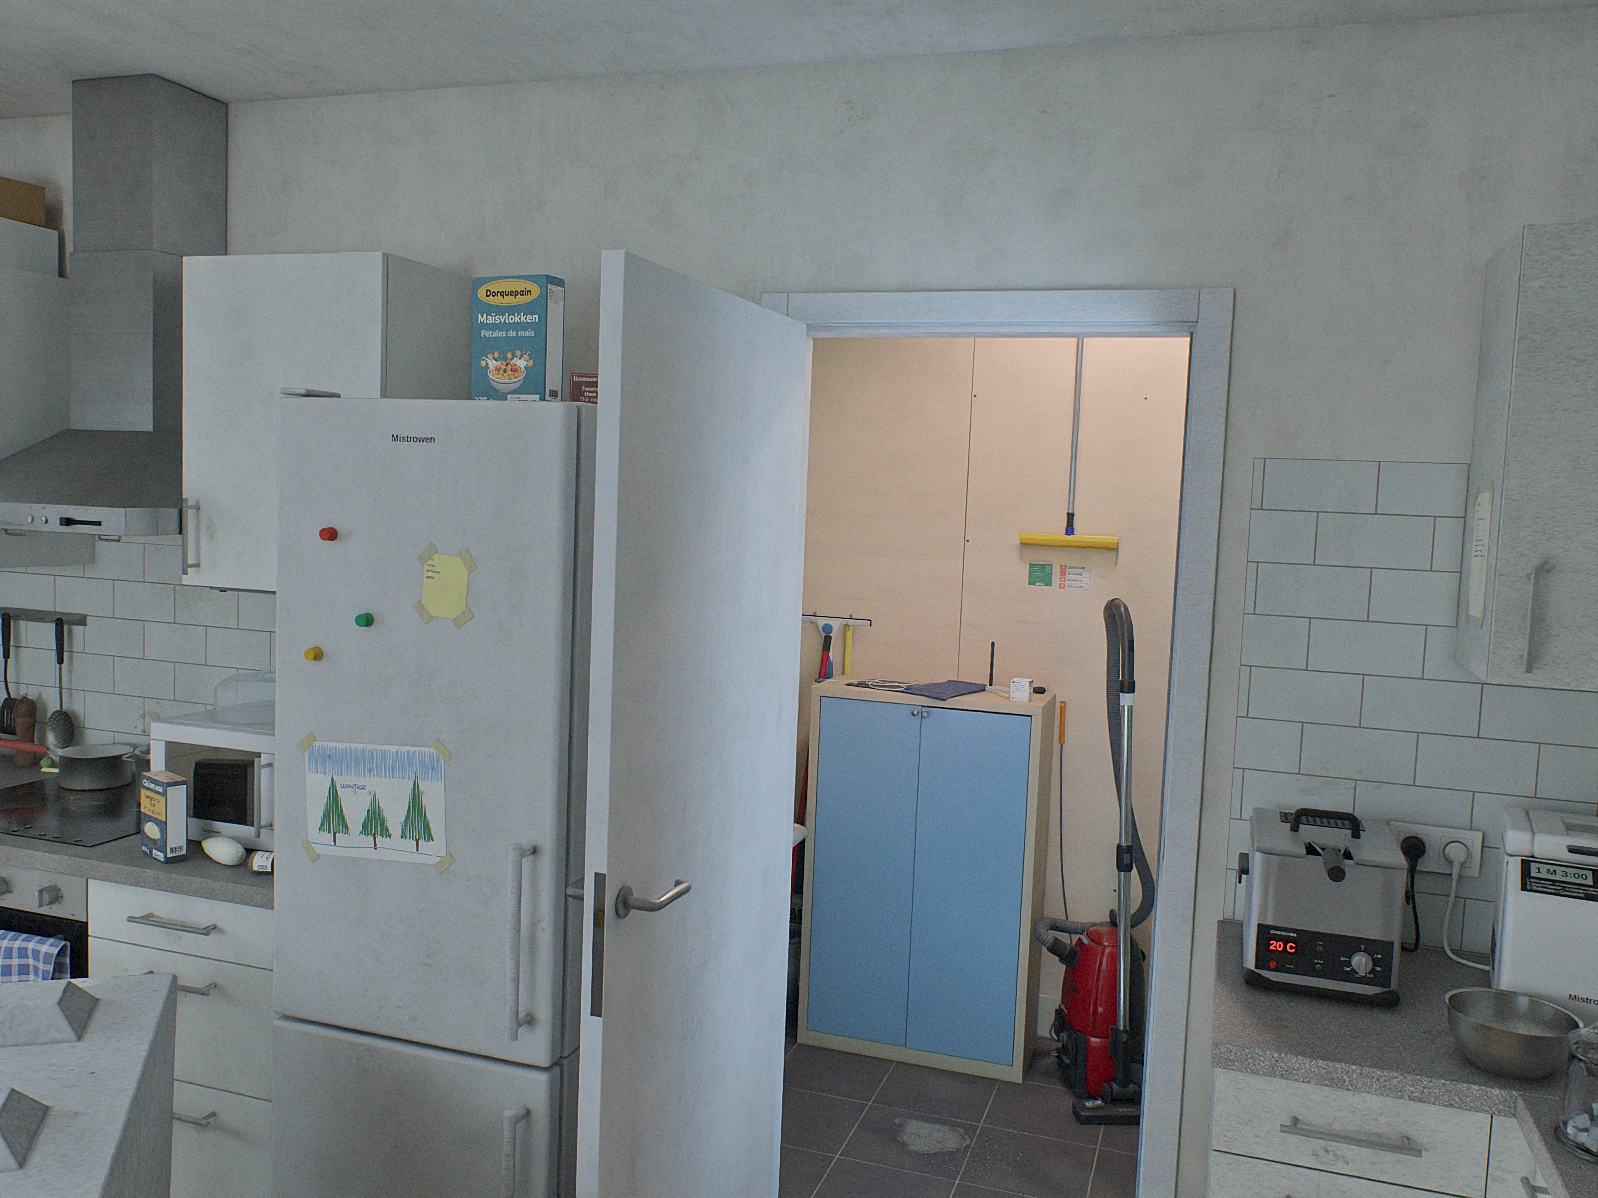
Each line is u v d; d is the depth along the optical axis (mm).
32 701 3406
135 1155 1874
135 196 2974
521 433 2198
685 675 2228
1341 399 2402
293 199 3113
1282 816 2345
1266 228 2425
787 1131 3468
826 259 2700
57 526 2784
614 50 2659
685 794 2260
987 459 4101
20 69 2949
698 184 2780
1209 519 2476
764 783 2630
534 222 2911
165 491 2868
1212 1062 1946
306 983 2414
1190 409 2513
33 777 3284
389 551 2297
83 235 3030
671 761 2196
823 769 3946
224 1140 2614
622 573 1982
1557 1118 1740
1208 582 2484
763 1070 2735
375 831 2341
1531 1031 1948
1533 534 2021
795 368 2645
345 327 2696
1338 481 2411
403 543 2286
